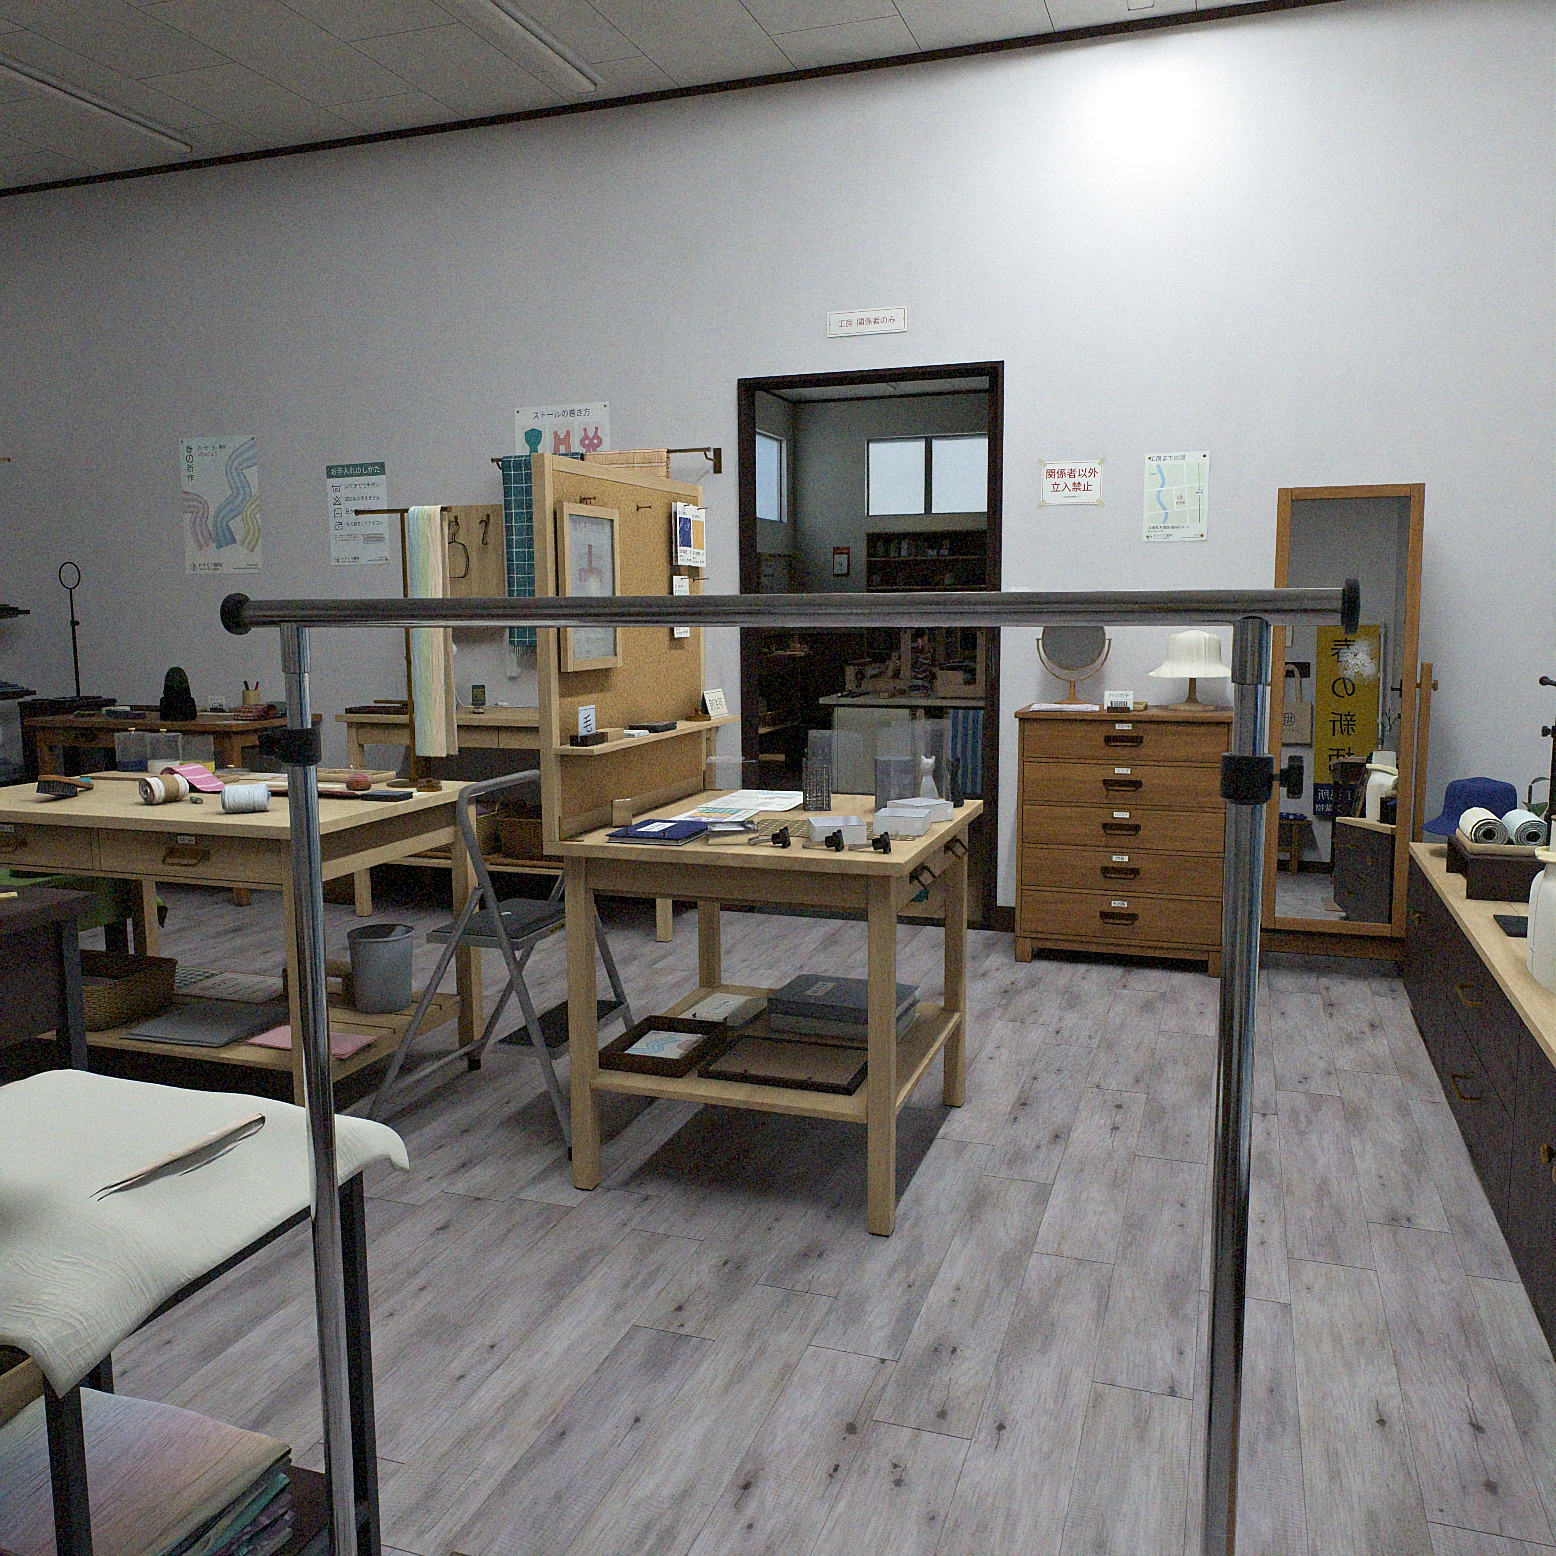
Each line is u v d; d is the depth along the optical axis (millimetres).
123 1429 1458
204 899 5543
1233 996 933
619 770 2905
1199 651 4283
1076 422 4595
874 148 4712
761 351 4940
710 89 4872
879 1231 2541
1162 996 4074
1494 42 4051
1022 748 4381
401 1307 2300
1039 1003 4013
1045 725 4346
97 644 6175
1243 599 900
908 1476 1844
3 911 1582
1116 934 4352
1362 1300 2297
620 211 5059
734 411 5003
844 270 4800
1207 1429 982
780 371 4925
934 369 4724
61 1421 1105
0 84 4826
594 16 4308
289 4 4205
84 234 5915
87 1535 1133
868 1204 2542
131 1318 1129
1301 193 4277
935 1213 2638
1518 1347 2149
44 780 3224
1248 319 4374
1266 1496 1797
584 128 5066
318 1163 1226
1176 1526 1740
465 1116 3159
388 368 5479
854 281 4793
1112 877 4302
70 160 5647
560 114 5083
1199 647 4281
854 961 4501
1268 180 4304
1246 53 4281
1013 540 4715
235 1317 2272
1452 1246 2486
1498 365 4151
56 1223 1155
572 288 5163
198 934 4948
